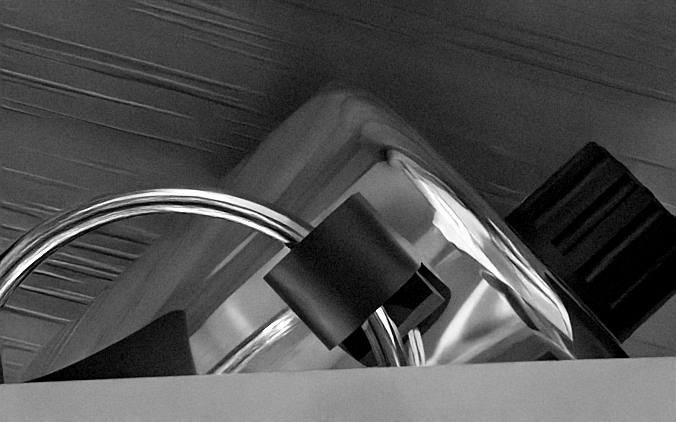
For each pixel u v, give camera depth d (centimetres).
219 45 14.2
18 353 14.5
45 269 14.4
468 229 10.5
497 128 14.6
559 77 14.6
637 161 14.9
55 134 14.1
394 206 10.7
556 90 14.6
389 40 14.4
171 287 11.4
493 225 10.6
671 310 15.2
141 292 11.7
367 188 10.9
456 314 10.4
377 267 9.7
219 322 11.0
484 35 14.5
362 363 10.4
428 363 10.4
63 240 10.0
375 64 14.4
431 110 14.5
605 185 12.1
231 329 10.9
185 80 14.2
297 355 10.6
